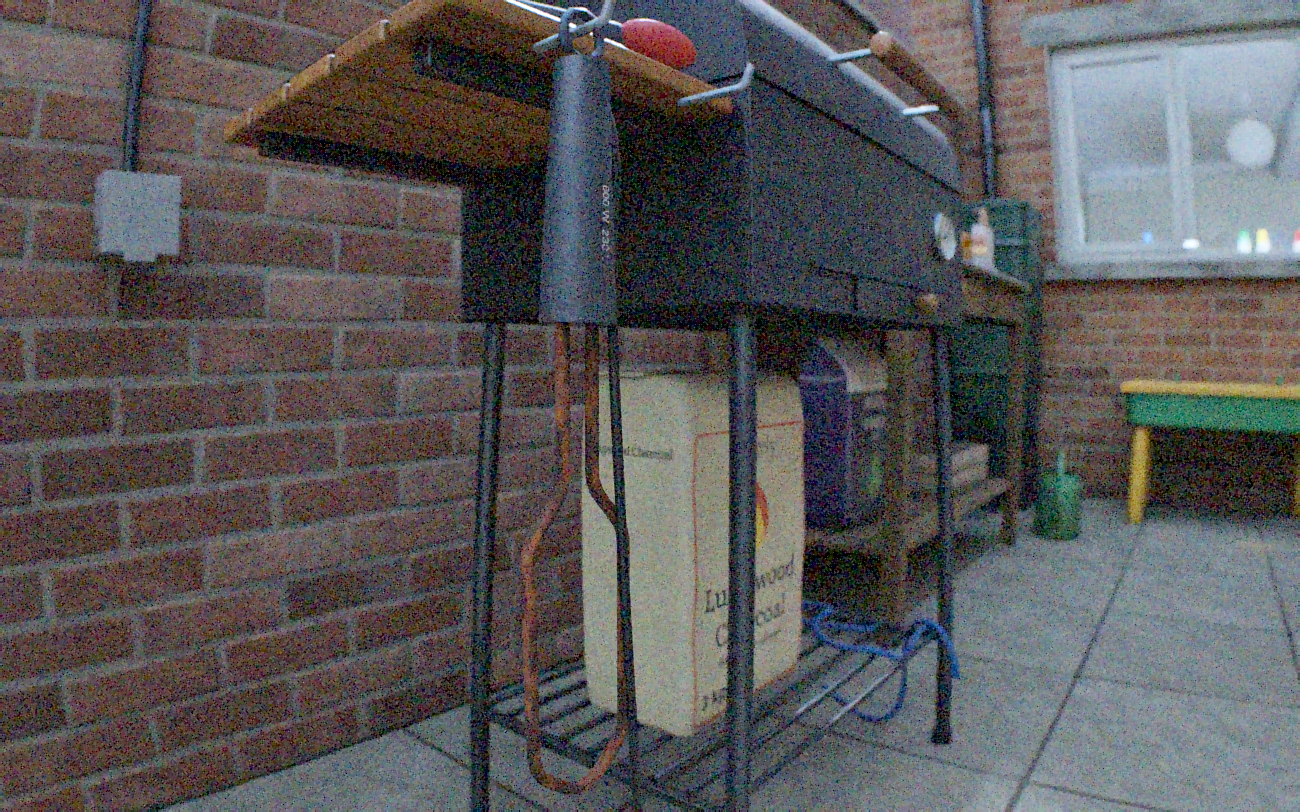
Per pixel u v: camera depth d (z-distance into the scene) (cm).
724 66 63.5
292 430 106.9
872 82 87.5
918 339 299.6
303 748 108.0
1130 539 239.4
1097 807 90.9
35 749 76.7
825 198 73.5
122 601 87.3
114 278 85.6
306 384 108.4
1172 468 294.0
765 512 90.2
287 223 104.5
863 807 98.1
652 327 110.1
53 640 79.8
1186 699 119.1
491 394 88.7
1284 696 113.2
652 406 80.8
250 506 102.0
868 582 207.1
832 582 208.4
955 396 310.2
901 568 156.3
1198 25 267.8
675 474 79.1
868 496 183.0
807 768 109.9
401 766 109.1
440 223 125.4
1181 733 107.3
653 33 55.5
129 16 82.4
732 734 66.8
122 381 87.3
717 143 64.9
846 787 103.7
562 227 42.1
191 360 94.6
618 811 99.5
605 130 42.7
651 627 82.3
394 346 120.0
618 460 46.2
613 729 124.4
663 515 80.3
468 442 132.3
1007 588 195.2
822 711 129.6
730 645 67.2
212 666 96.9
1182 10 271.2
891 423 155.4
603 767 47.1
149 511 90.4
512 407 140.3
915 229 93.2
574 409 152.4
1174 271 284.0
